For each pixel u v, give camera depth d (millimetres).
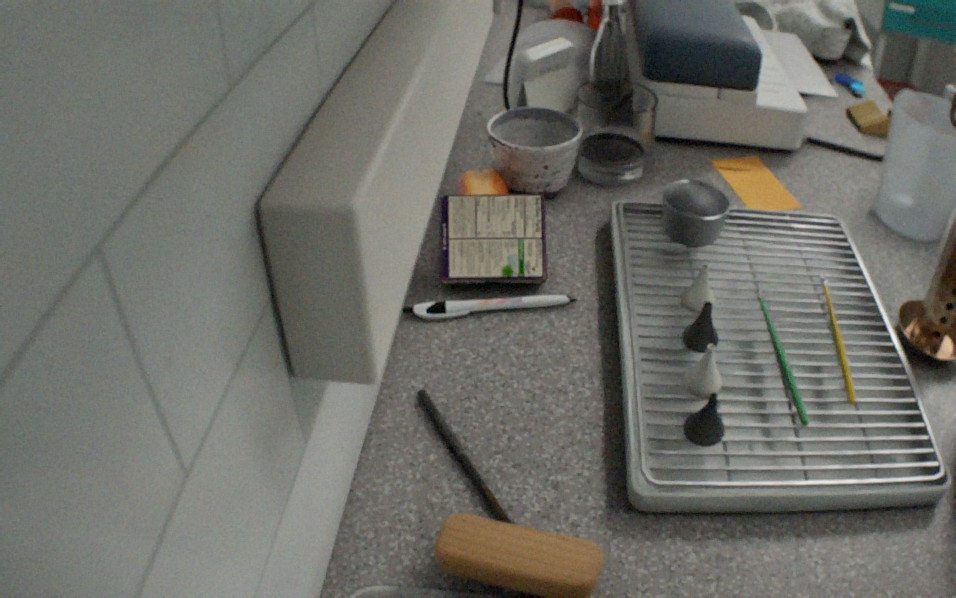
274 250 315
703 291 578
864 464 487
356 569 446
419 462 512
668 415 535
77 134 177
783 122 814
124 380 211
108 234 198
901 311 601
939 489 442
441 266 637
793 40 988
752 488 479
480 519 436
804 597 414
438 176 490
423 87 414
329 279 321
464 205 642
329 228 305
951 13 2149
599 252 694
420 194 432
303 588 396
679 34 781
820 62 1085
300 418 384
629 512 475
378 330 352
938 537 434
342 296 326
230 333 290
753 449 506
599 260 685
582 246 702
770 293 639
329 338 343
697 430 479
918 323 580
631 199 764
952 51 2469
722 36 779
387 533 467
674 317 617
